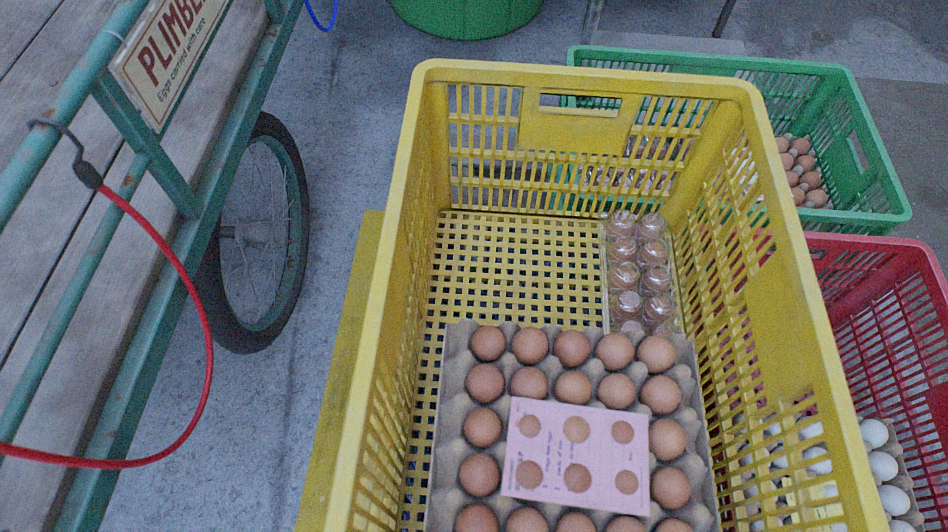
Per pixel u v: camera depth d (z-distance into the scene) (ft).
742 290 2.042
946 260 4.580
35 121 1.513
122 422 1.924
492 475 1.739
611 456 1.782
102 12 3.010
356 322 4.188
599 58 3.774
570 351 1.966
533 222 2.956
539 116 2.316
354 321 4.192
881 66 5.932
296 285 4.192
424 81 2.103
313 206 4.760
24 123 2.554
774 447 2.746
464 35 5.872
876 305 3.253
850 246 2.970
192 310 4.213
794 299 1.684
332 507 1.291
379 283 1.612
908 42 6.174
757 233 2.939
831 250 3.016
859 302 3.408
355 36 5.990
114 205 1.853
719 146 2.332
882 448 2.774
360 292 4.324
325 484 3.572
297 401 3.859
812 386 1.558
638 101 2.208
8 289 2.086
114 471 1.894
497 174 4.914
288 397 3.873
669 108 4.115
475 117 2.377
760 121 2.001
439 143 2.497
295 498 3.525
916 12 6.492
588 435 1.813
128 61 1.813
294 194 4.133
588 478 1.735
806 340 1.605
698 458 1.785
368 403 1.447
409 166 1.877
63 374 1.914
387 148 5.131
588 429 1.820
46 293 2.081
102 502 1.839
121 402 1.939
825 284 3.336
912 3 6.589
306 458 3.658
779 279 1.780
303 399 3.868
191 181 2.401
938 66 5.962
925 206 4.884
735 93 2.132
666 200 2.759
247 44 2.875
